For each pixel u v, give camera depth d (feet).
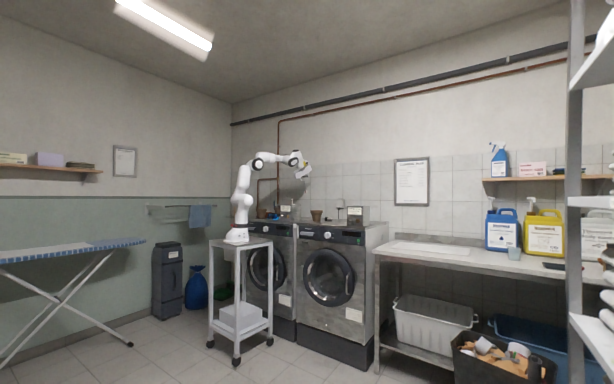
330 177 9.211
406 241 7.428
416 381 6.023
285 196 10.365
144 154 9.092
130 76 8.735
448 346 5.708
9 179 6.597
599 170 5.567
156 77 9.418
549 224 5.579
